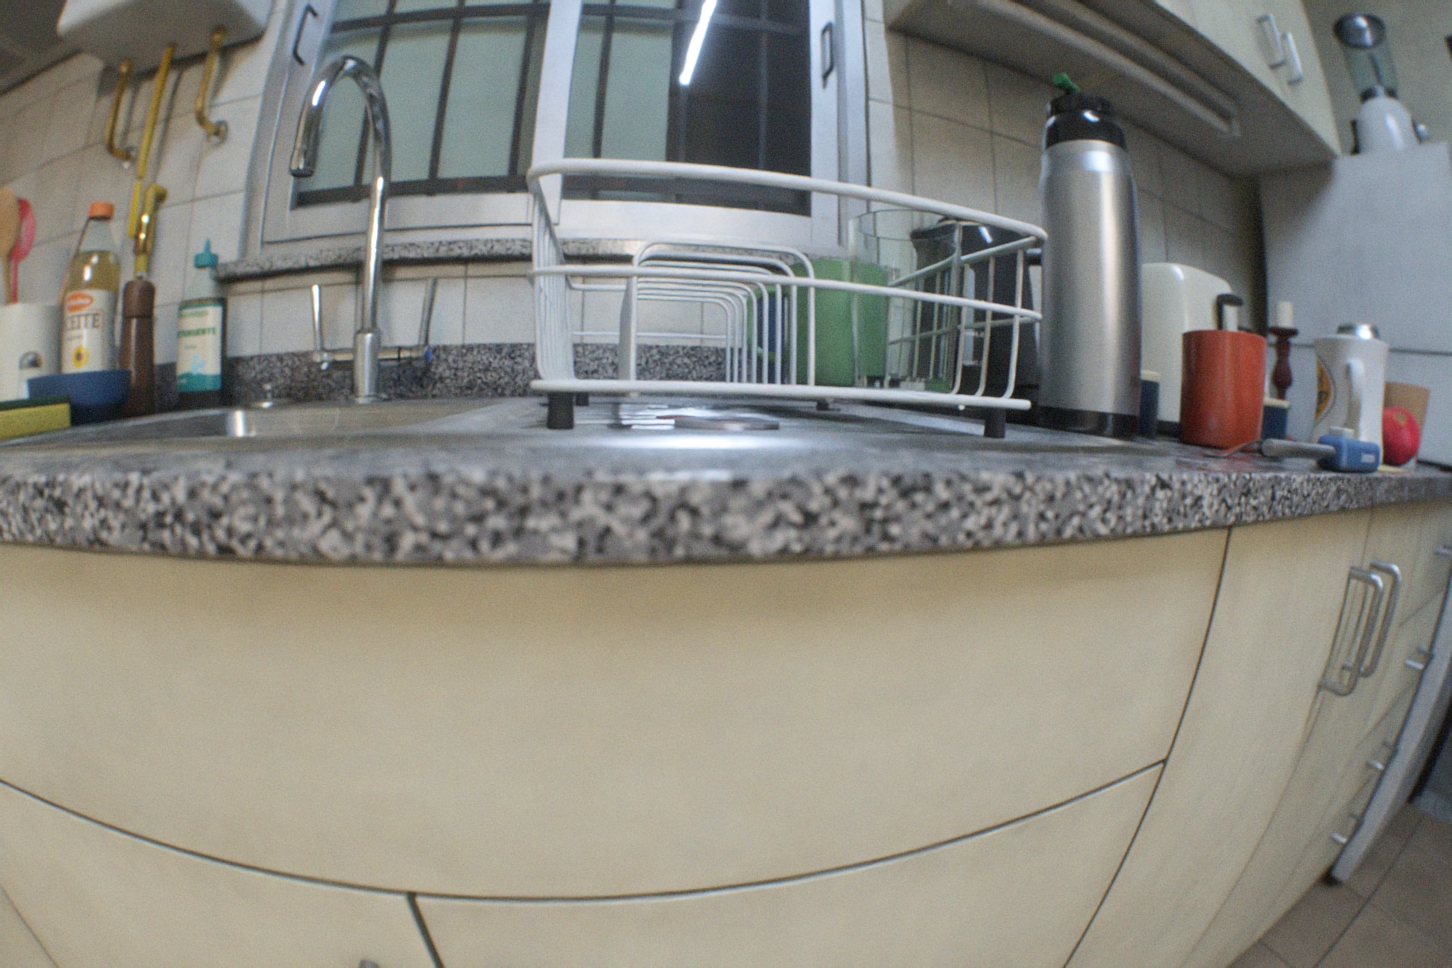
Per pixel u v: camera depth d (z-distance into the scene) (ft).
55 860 0.430
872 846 0.694
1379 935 1.261
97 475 0.369
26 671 0.403
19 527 0.338
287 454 0.529
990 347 1.805
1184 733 0.833
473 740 0.557
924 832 0.710
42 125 1.361
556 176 2.244
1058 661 0.703
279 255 1.900
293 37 1.797
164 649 0.463
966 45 2.326
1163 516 0.623
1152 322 1.652
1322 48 2.588
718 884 0.655
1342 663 1.056
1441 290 1.498
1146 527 0.617
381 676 0.526
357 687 0.522
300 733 0.515
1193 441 1.243
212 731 0.490
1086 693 0.731
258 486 0.413
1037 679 0.700
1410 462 1.344
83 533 0.367
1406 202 1.601
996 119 2.519
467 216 2.197
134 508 0.382
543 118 2.181
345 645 0.513
